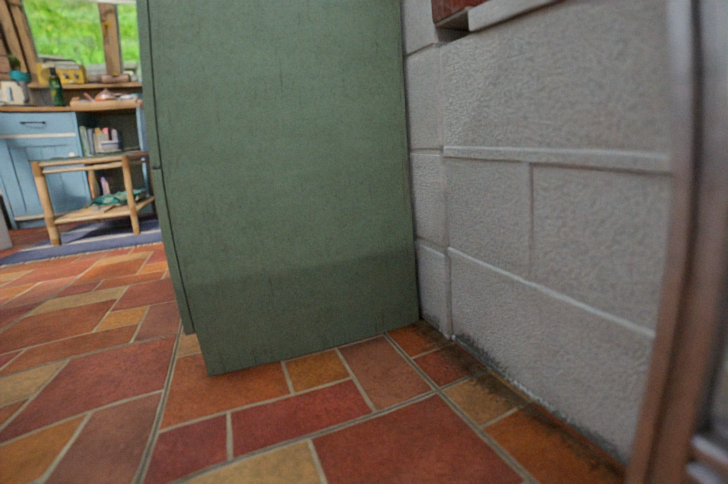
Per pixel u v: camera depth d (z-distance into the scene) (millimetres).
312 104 649
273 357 658
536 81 462
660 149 329
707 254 188
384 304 769
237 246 609
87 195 2095
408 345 722
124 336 721
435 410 527
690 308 207
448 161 673
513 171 525
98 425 472
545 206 479
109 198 1864
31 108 1893
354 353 696
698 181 197
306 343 690
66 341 699
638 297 367
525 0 438
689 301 208
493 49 524
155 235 1651
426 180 730
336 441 462
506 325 580
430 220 737
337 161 685
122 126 2459
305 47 628
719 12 165
